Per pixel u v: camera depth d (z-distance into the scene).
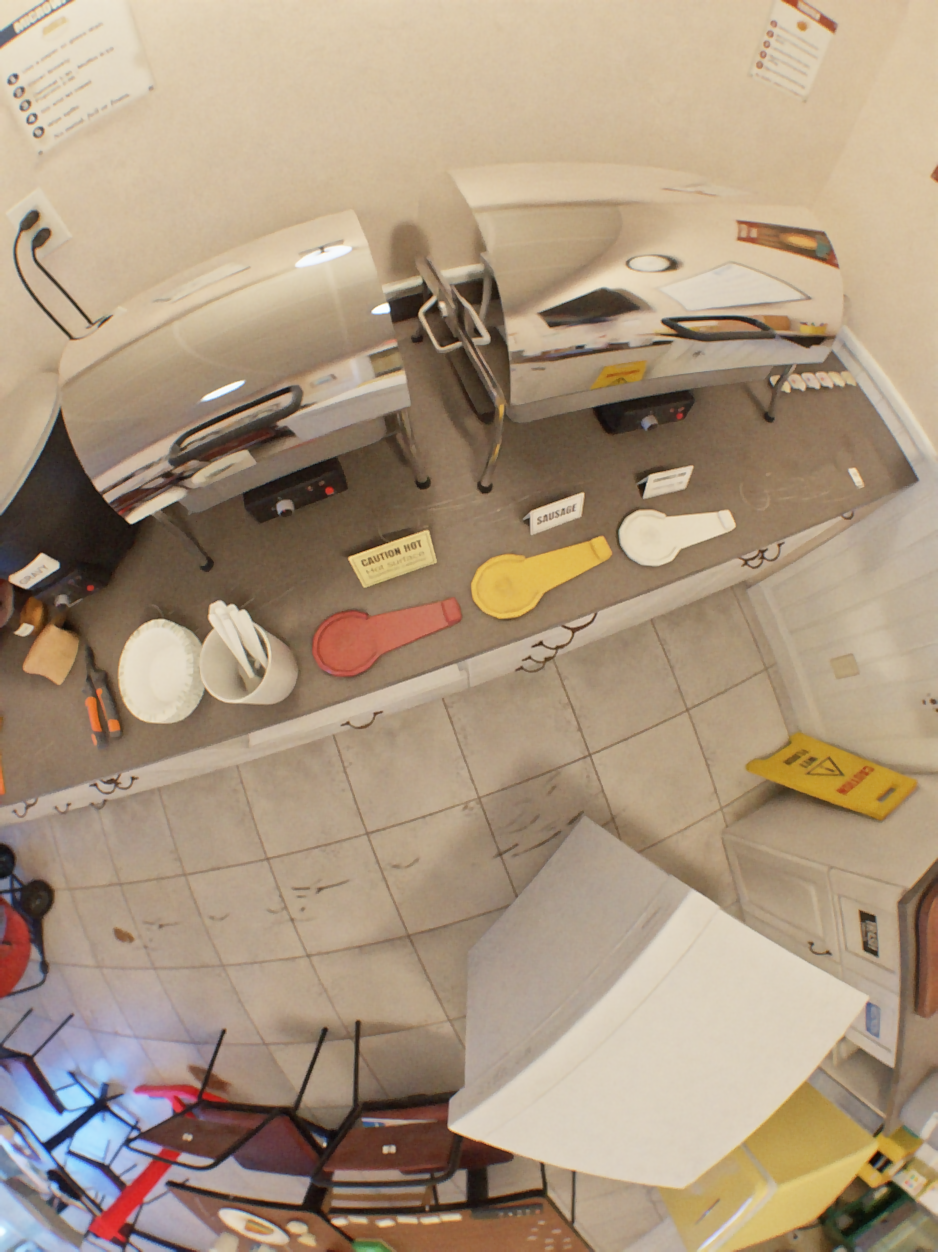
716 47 0.232
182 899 1.270
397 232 0.585
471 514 0.654
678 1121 0.405
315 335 0.366
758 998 0.479
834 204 0.524
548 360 0.420
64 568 0.496
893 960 0.505
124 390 0.331
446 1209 0.411
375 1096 1.059
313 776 1.413
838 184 0.472
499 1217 0.394
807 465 0.692
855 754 1.150
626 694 1.484
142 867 1.293
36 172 0.180
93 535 0.513
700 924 0.529
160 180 0.320
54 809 1.070
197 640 0.559
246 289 0.330
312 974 1.218
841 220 0.539
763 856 1.068
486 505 0.658
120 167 0.263
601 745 1.441
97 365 0.314
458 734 1.454
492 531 0.647
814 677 1.312
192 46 0.145
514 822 1.378
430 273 0.553
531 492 0.664
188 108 0.235
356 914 1.289
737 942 0.514
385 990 1.210
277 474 0.555
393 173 0.469
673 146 0.469
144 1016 1.089
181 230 0.417
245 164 0.364
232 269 0.326
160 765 0.823
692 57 0.266
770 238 0.360
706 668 1.505
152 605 0.620
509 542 0.643
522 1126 0.424
